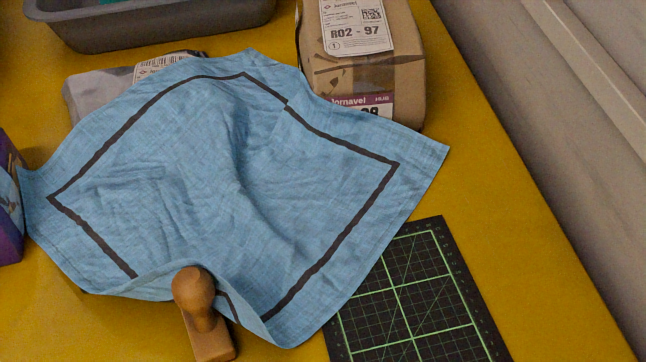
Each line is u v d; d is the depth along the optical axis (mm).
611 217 543
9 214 598
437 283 555
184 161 679
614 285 558
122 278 565
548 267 561
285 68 776
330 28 658
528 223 596
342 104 647
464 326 525
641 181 489
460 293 546
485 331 520
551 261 565
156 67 752
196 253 592
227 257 582
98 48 832
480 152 665
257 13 833
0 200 586
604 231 559
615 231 541
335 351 518
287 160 675
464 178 642
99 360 532
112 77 738
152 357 530
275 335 530
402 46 632
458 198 624
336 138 672
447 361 504
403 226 601
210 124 689
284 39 835
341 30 653
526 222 597
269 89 763
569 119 586
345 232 601
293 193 643
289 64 796
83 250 592
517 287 550
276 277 564
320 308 545
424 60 630
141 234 598
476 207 615
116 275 568
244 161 680
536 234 587
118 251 590
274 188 650
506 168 647
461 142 678
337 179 652
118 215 619
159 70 743
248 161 679
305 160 674
